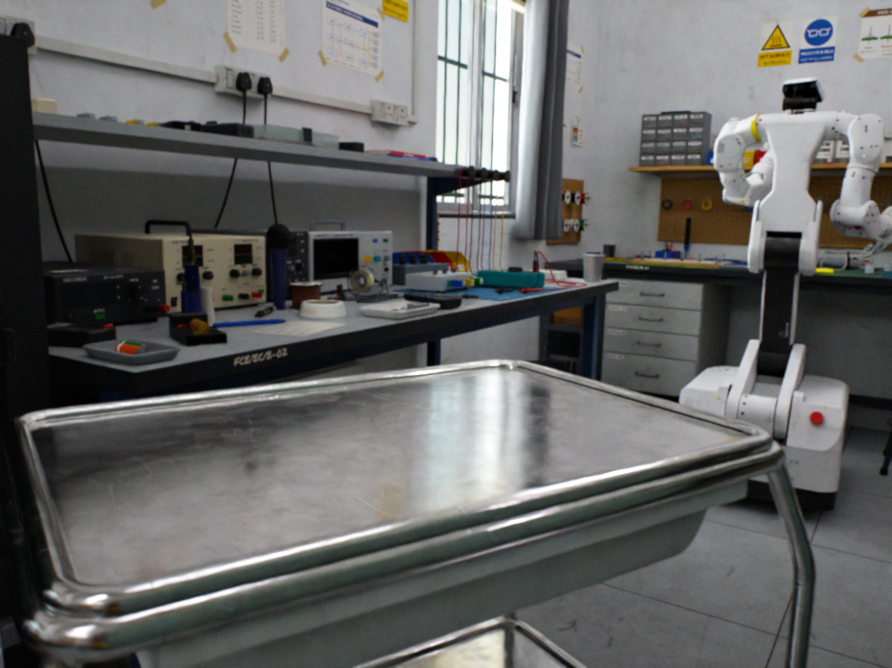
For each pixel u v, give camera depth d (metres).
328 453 0.609
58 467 0.564
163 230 1.841
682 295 3.265
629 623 1.788
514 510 0.497
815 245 2.578
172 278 1.416
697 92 3.762
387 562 0.440
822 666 1.631
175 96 1.829
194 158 1.896
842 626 1.794
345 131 2.369
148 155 1.783
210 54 1.903
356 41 2.366
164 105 1.806
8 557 0.436
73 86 1.611
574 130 3.855
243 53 1.992
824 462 2.362
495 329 3.369
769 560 2.135
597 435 0.675
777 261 2.654
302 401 0.774
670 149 3.675
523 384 0.873
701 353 3.314
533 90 3.207
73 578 0.384
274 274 1.538
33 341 0.943
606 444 0.649
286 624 0.424
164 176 1.827
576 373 3.717
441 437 0.659
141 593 0.372
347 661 0.498
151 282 1.342
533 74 3.201
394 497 0.518
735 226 3.732
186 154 1.874
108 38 1.667
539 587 0.582
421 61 2.673
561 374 0.902
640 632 1.750
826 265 3.256
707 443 0.658
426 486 0.540
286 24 2.110
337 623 0.480
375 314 1.469
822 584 2.000
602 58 4.002
